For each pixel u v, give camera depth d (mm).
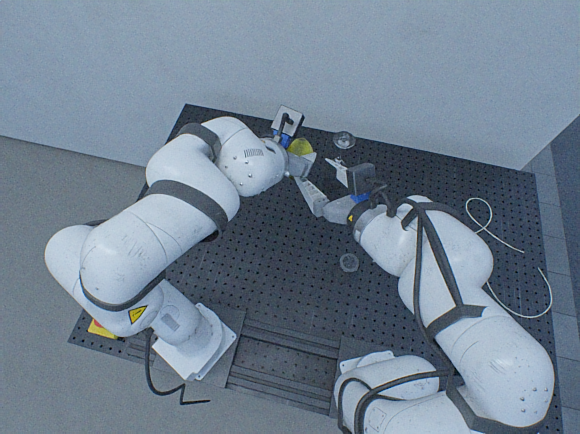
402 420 356
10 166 1961
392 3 882
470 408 338
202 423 1394
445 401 366
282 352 861
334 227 1023
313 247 993
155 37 1157
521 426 318
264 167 469
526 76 959
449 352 365
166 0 1028
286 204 1057
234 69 1197
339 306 916
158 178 414
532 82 969
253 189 481
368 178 551
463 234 414
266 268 961
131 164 1979
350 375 538
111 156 1947
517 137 1150
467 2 835
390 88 1110
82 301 404
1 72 1518
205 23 1066
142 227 354
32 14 1191
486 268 398
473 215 1050
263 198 1065
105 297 348
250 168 465
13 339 1527
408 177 1110
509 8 821
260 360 851
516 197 1082
